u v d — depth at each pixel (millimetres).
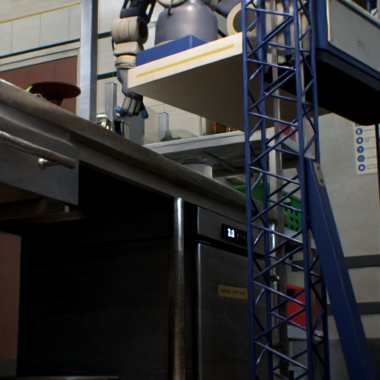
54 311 2216
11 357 4253
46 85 1668
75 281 2204
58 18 4556
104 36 4383
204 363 2012
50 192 1447
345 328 1279
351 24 1566
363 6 6417
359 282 4121
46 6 4624
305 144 1436
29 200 1579
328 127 4359
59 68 4482
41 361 2204
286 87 1605
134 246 2141
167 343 2042
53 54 4516
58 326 2201
